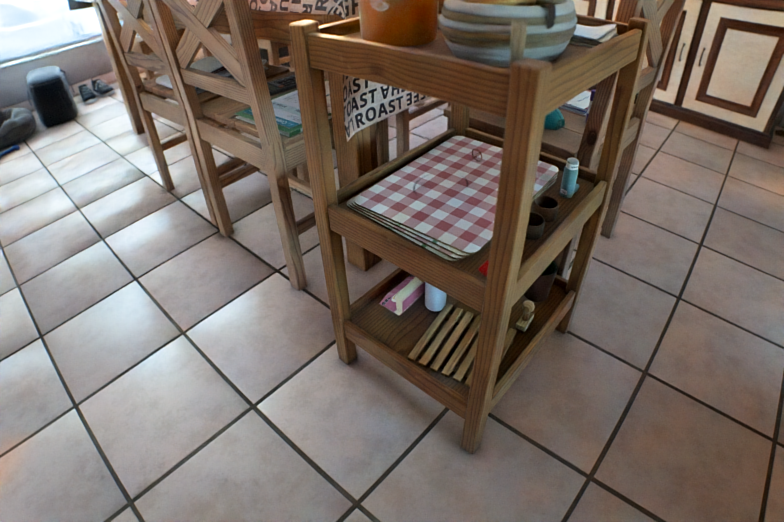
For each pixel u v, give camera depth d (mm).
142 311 1244
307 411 996
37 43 2635
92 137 2311
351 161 1136
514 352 949
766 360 1035
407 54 523
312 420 978
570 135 1035
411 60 524
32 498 807
